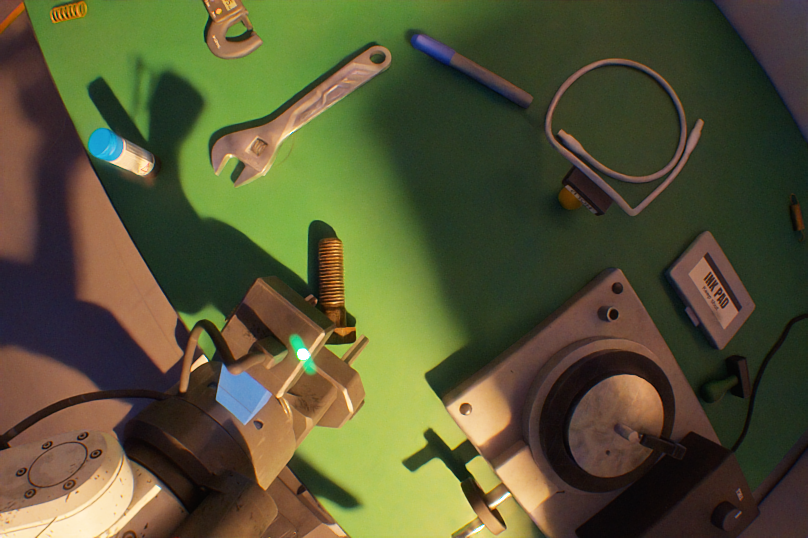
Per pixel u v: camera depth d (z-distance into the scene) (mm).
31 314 1179
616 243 422
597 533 351
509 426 382
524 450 362
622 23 434
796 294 427
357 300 414
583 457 338
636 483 376
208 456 205
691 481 324
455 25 428
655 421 341
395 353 412
